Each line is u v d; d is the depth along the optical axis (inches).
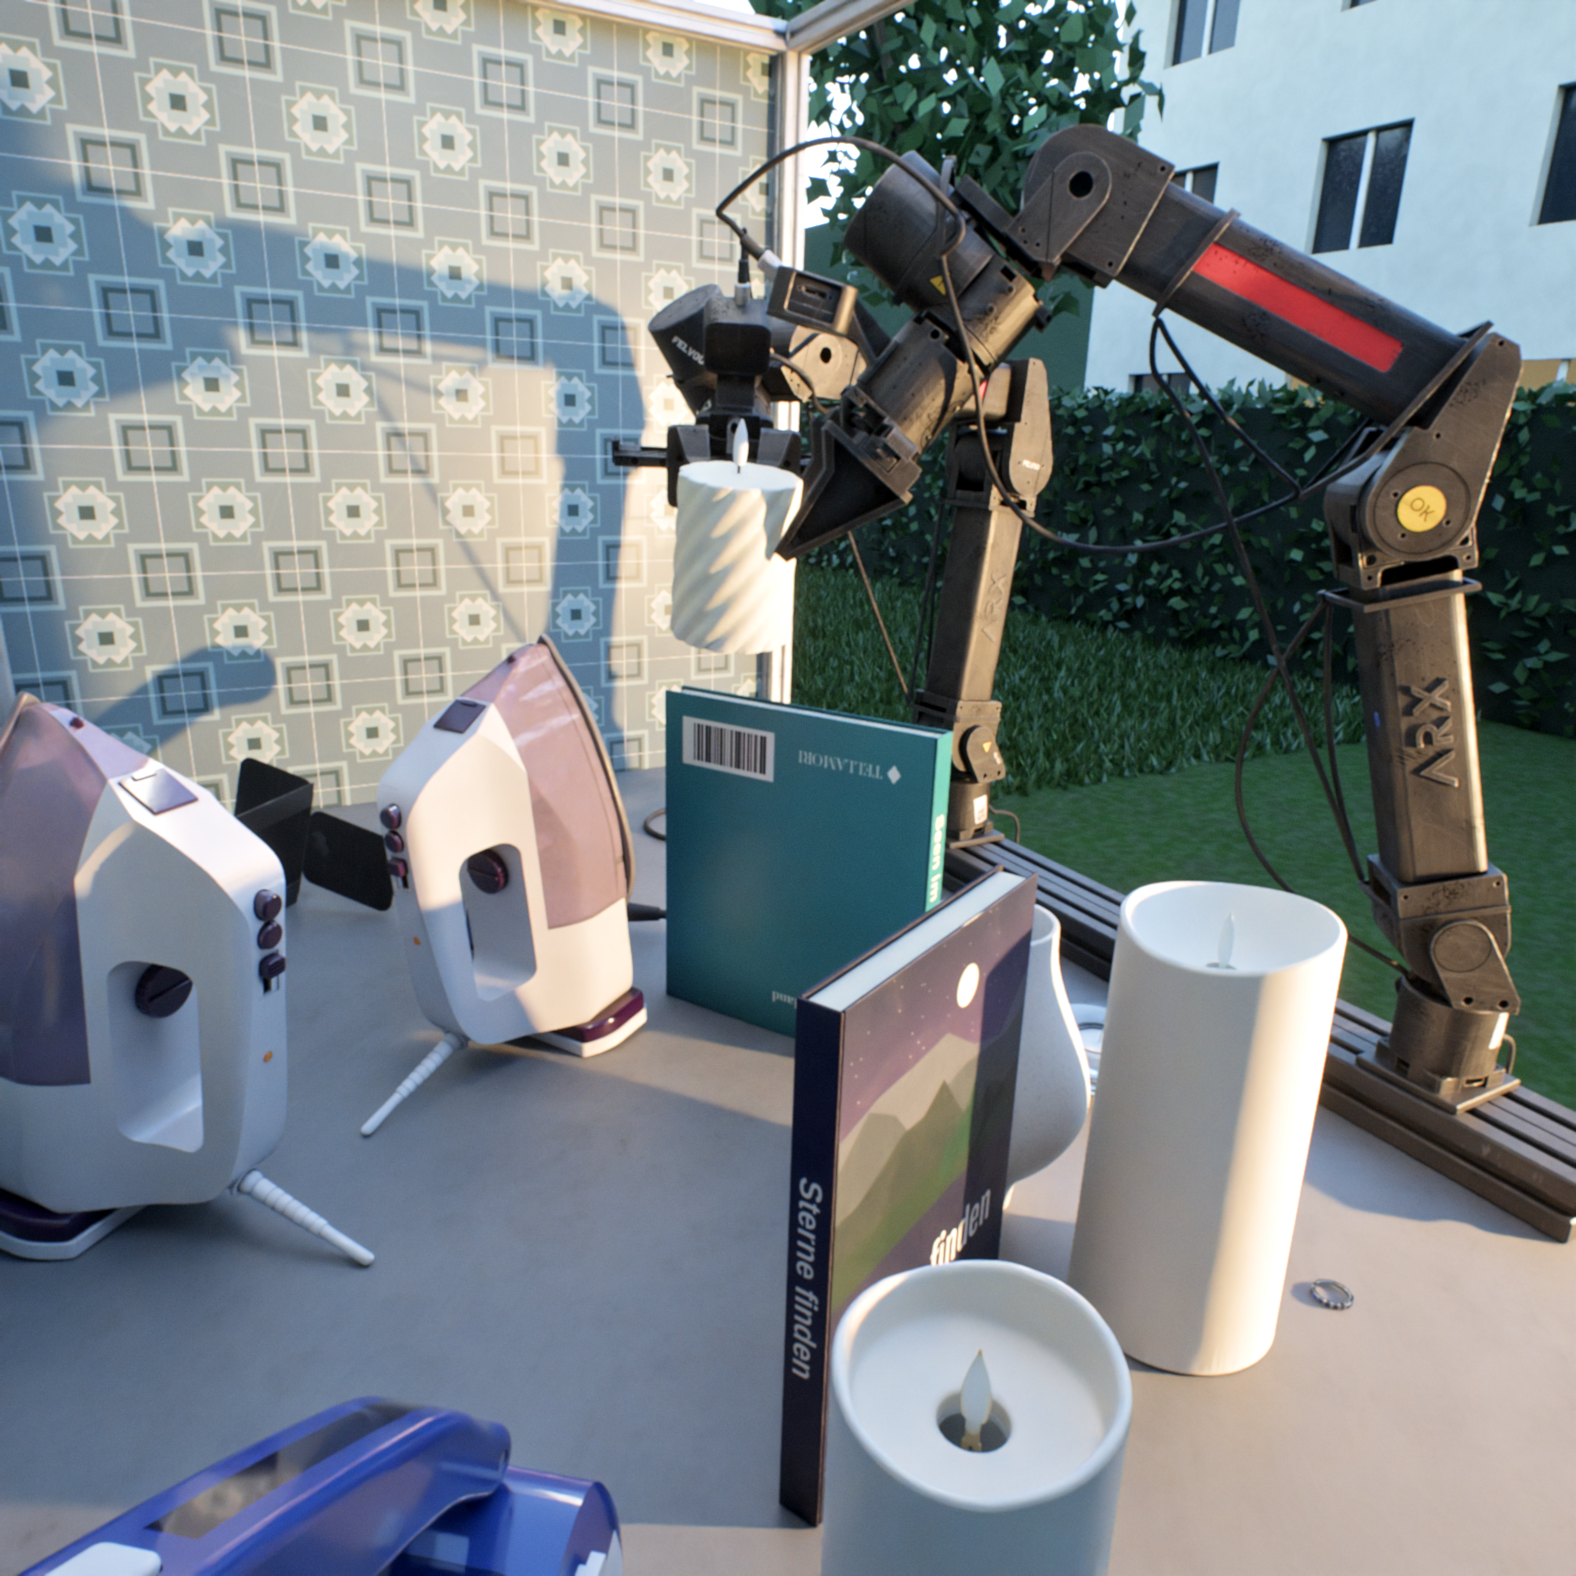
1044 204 23.80
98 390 43.41
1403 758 26.32
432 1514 13.14
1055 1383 13.93
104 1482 18.92
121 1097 23.39
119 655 46.23
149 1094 24.11
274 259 45.03
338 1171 26.92
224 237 44.02
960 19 455.16
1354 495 24.95
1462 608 25.24
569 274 50.70
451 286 48.46
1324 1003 19.91
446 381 49.42
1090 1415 13.43
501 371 50.43
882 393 25.56
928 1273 14.74
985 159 434.24
